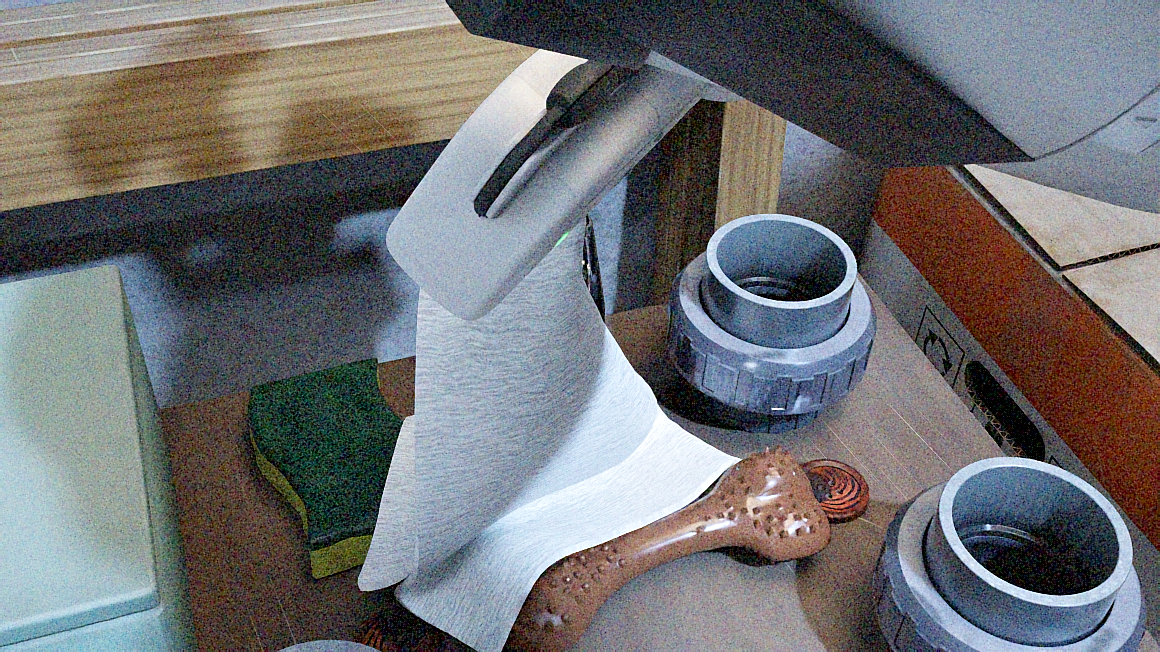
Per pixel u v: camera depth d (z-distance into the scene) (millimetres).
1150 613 706
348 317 864
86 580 404
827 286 623
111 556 411
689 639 532
